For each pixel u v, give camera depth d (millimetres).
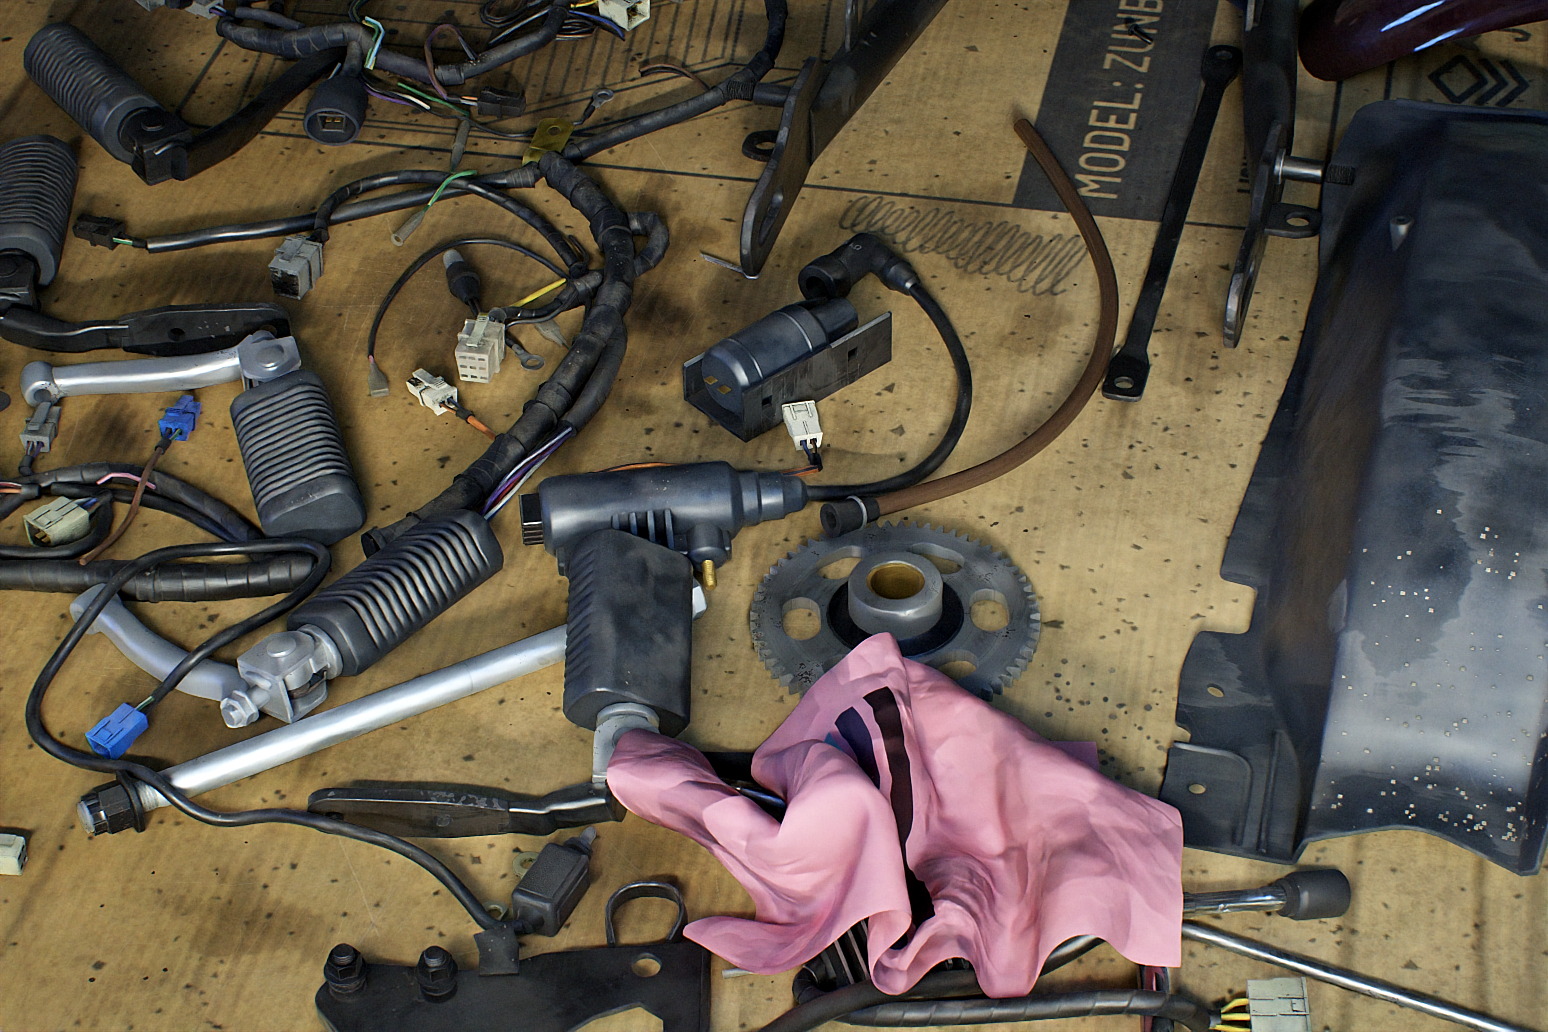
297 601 1433
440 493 1522
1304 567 1417
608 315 1597
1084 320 1616
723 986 1285
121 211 1705
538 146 1721
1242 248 1584
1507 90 1768
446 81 1784
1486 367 1410
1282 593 1431
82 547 1487
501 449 1520
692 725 1399
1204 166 1718
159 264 1668
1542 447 1382
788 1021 1221
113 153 1722
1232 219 1680
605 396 1567
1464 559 1352
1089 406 1563
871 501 1481
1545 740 1325
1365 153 1676
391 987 1272
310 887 1330
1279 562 1457
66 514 1492
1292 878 1294
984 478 1523
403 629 1411
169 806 1368
